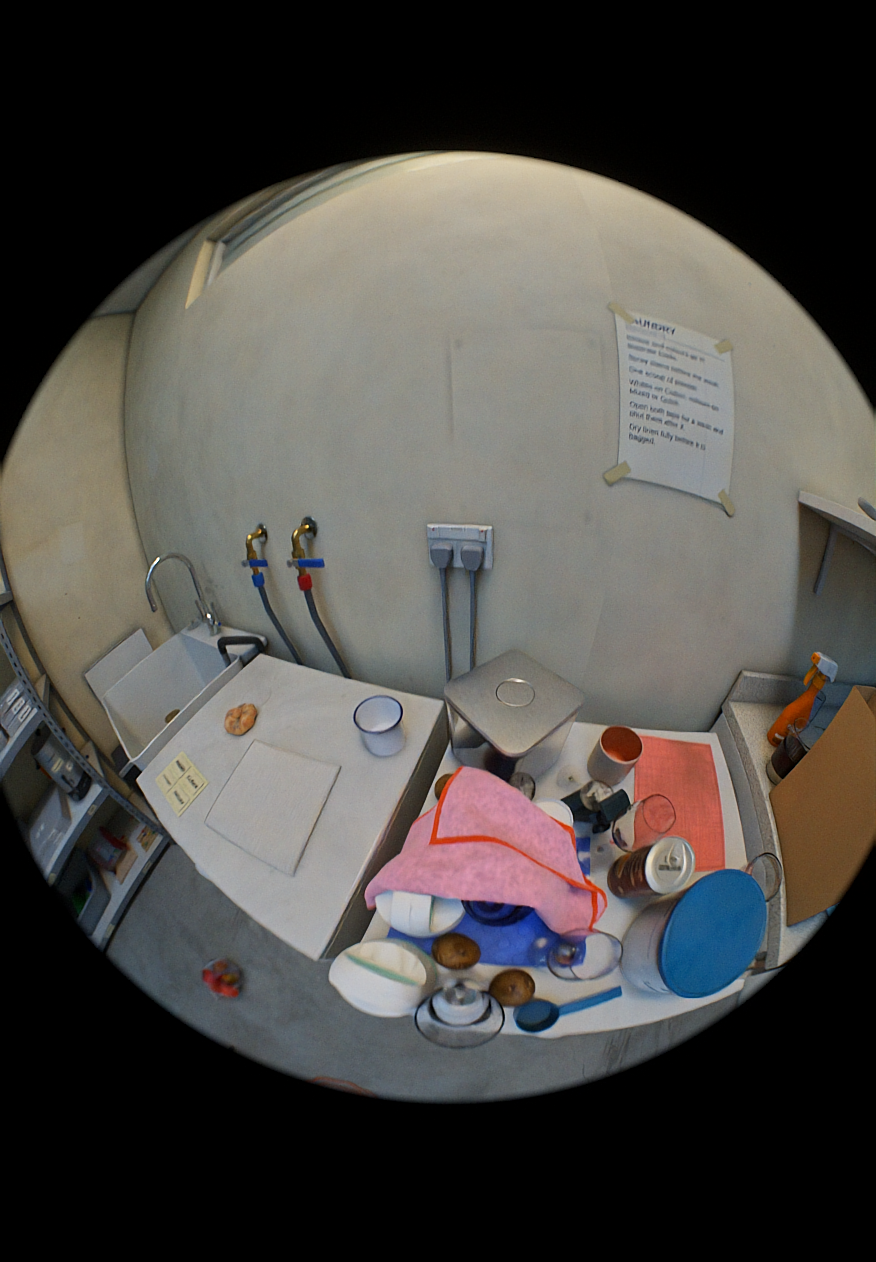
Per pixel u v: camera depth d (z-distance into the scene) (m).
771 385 0.138
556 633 0.532
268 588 0.718
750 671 0.412
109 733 0.744
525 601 0.519
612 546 0.418
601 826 0.306
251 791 0.396
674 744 0.442
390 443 0.434
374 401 0.396
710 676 0.458
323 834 0.353
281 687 0.649
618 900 0.234
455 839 0.248
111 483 0.630
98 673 0.693
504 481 0.421
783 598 0.313
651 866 0.196
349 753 0.496
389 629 0.652
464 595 0.551
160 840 0.660
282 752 0.480
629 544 0.405
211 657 0.846
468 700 0.394
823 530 0.202
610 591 0.457
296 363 0.370
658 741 0.458
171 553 0.634
